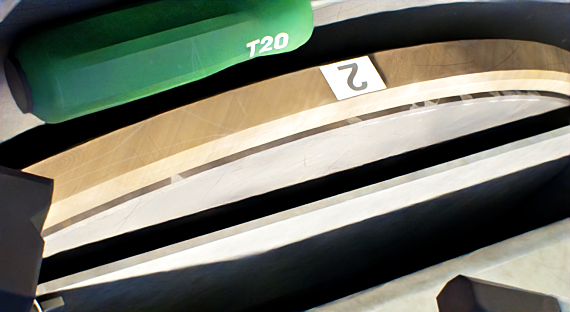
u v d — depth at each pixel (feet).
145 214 1.405
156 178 1.348
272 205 1.604
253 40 1.243
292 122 1.387
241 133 1.359
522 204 2.093
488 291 0.356
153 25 1.191
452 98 1.555
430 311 1.577
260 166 1.432
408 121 1.531
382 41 1.638
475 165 1.690
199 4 1.221
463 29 1.736
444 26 1.691
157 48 1.181
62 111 1.160
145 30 1.183
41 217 0.312
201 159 1.357
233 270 1.623
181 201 1.420
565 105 1.811
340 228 1.675
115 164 1.322
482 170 1.736
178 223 1.493
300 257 1.726
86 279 1.368
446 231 2.022
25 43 1.150
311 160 1.500
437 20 1.658
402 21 1.604
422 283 1.600
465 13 1.681
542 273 1.678
